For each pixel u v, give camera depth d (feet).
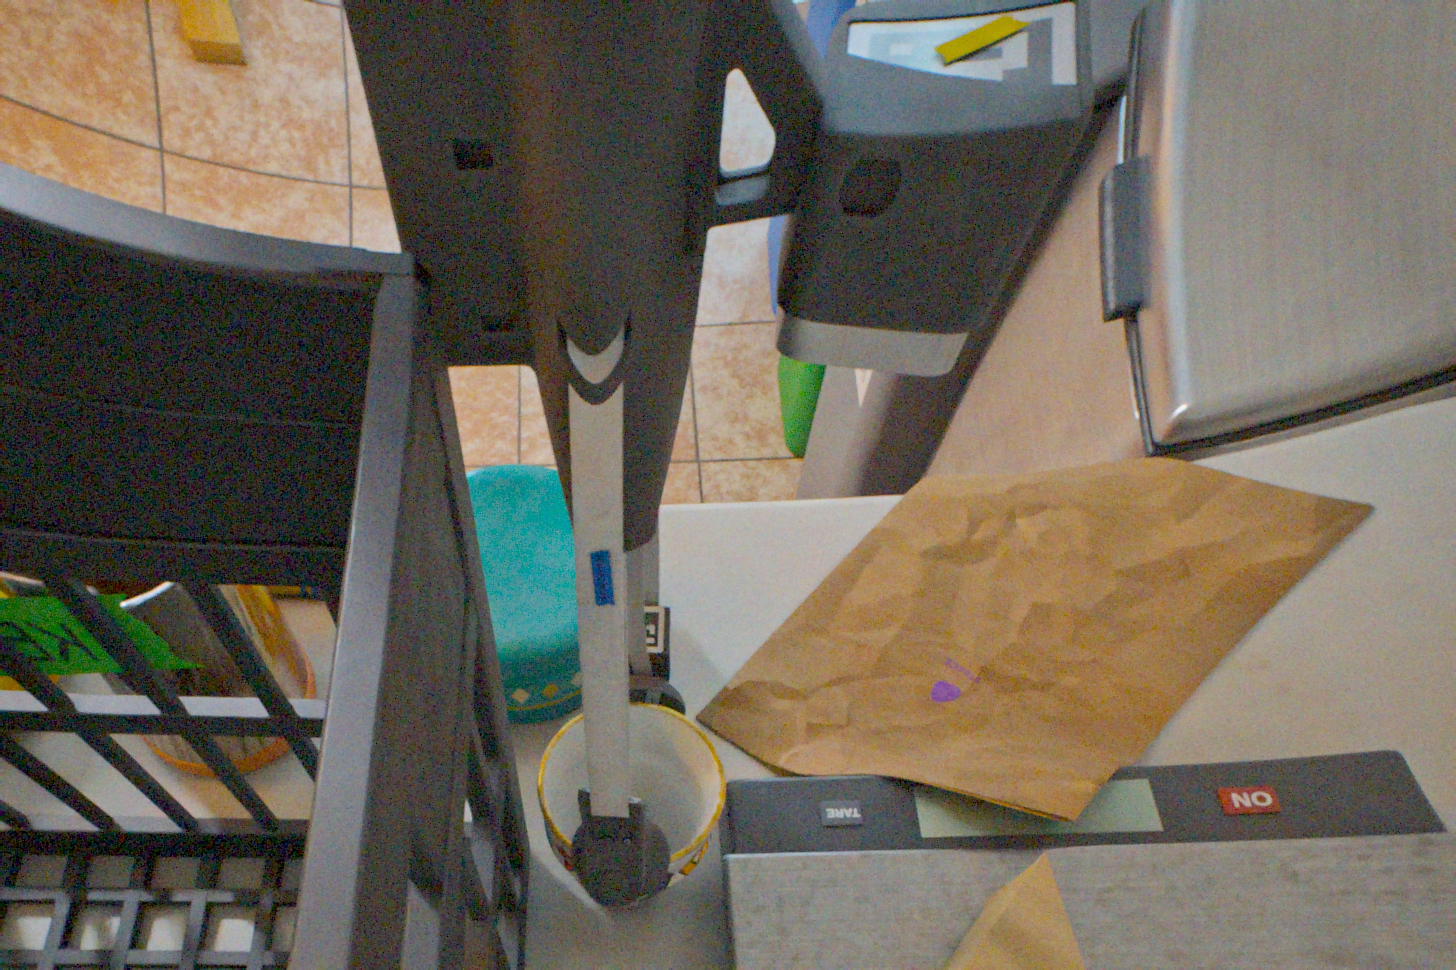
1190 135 2.340
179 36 5.968
